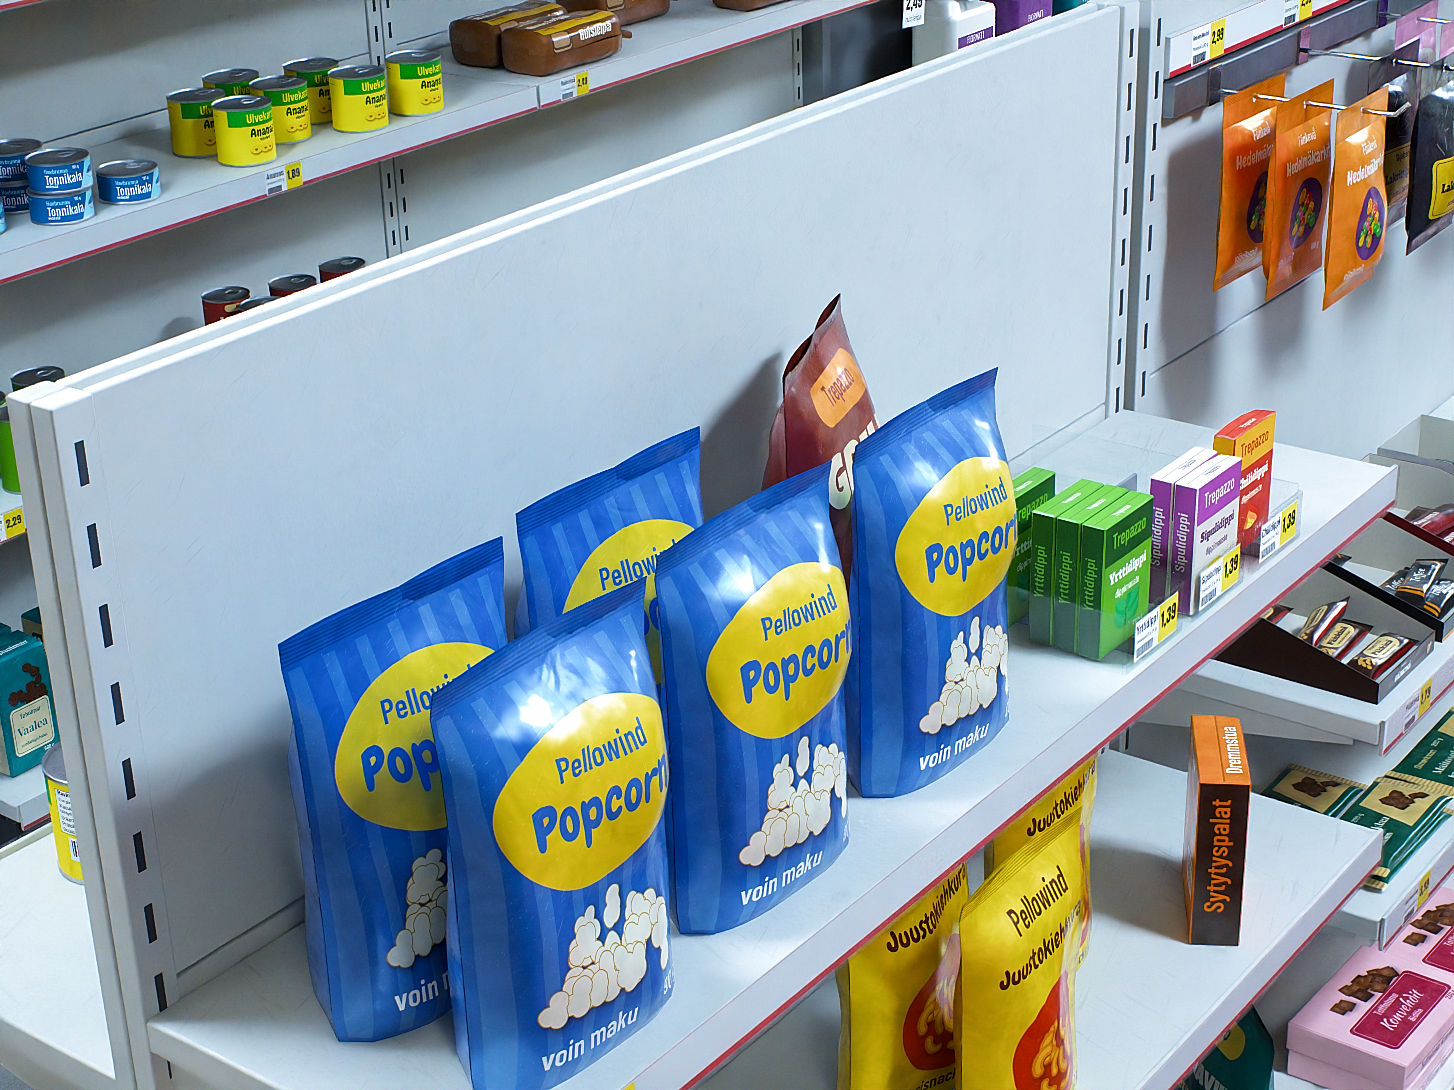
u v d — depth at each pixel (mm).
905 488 1616
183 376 1387
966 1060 1855
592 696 1350
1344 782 2684
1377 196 2301
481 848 1318
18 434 1337
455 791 1305
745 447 1867
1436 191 2418
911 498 1617
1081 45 2152
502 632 1459
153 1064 1489
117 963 1473
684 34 4171
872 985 1890
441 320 1553
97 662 1378
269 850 1536
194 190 3341
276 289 3690
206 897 1499
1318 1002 2640
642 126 4622
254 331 1425
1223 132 2286
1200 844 2151
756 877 1532
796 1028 2094
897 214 1968
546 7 4055
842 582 1538
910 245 1995
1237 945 2190
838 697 1565
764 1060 2054
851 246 1923
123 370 1380
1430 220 2432
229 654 1467
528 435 1651
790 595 1492
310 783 1375
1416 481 2805
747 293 1822
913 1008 1915
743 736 1488
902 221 1976
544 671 1342
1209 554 1944
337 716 1368
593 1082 1408
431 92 3683
